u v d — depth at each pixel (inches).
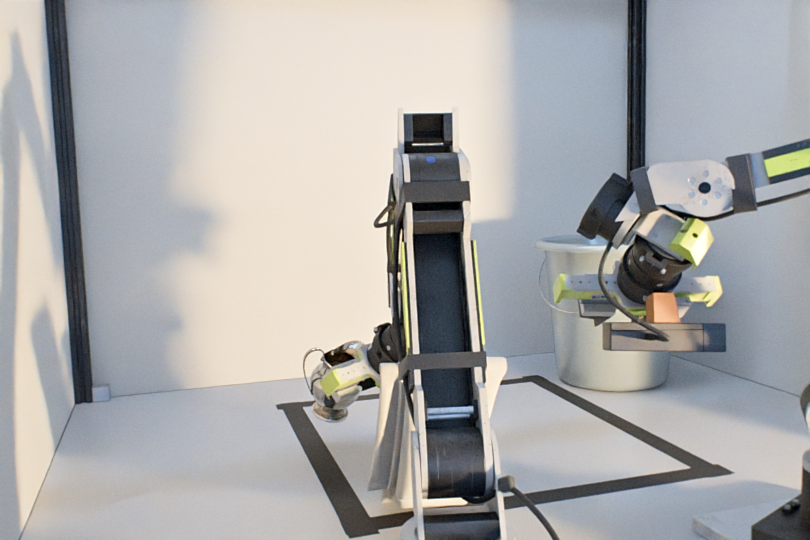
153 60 55.23
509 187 64.93
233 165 57.69
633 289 32.66
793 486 37.28
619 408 50.65
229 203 57.86
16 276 36.51
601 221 31.23
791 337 52.77
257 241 58.79
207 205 57.38
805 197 50.92
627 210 30.58
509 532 24.55
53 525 34.95
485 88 63.39
